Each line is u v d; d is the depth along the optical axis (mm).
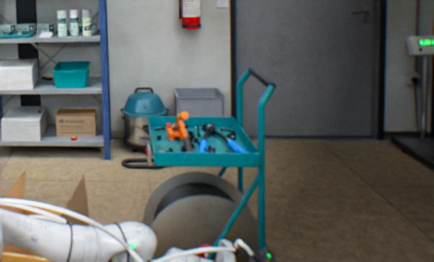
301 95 3980
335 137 3958
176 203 1763
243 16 3979
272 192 3075
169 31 4011
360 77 3907
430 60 3773
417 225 2633
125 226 944
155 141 1888
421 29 3760
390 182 3143
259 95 4024
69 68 4060
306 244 2501
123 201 3040
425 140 3588
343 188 3088
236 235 1746
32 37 3732
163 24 4012
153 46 4040
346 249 2444
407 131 3844
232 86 3980
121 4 4040
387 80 3828
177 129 1943
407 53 3790
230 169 3441
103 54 3624
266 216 2791
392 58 3807
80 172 3497
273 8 3942
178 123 1922
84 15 3667
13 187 2183
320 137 3972
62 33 3710
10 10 4168
